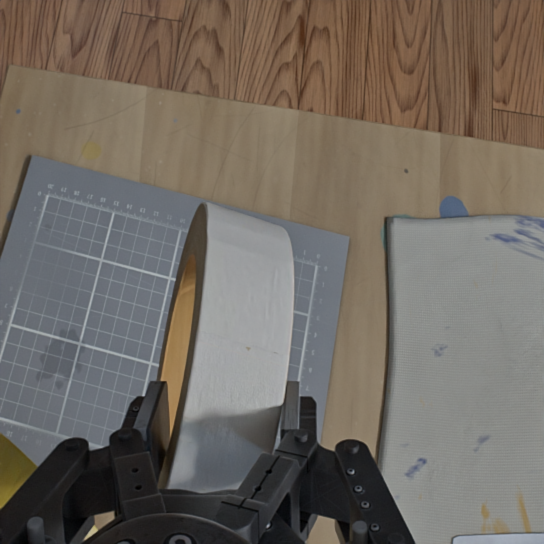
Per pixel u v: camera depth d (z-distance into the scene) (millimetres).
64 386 547
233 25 1744
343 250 586
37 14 1744
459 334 568
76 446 293
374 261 587
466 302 576
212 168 611
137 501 251
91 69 1698
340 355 562
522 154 620
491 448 540
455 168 615
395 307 573
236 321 319
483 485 532
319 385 551
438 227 596
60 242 584
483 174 614
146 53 1714
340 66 1712
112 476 296
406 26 1752
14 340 558
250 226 350
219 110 629
